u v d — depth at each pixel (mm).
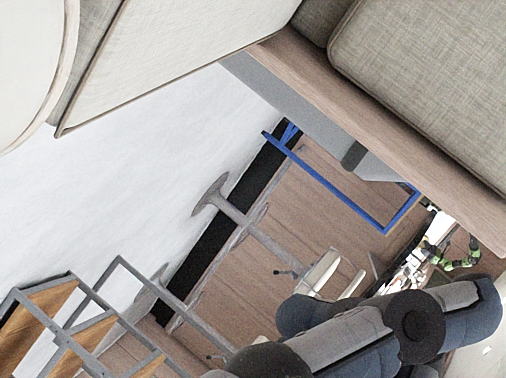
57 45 215
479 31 1121
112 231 3238
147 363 2835
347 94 1210
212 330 4785
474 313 161
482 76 1142
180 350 5478
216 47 984
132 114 2460
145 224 3656
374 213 4640
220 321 5331
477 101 1159
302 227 4857
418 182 1149
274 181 4663
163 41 816
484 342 5884
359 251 4757
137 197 3204
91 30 711
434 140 1213
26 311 2686
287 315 197
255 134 4400
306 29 1263
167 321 5509
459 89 1162
